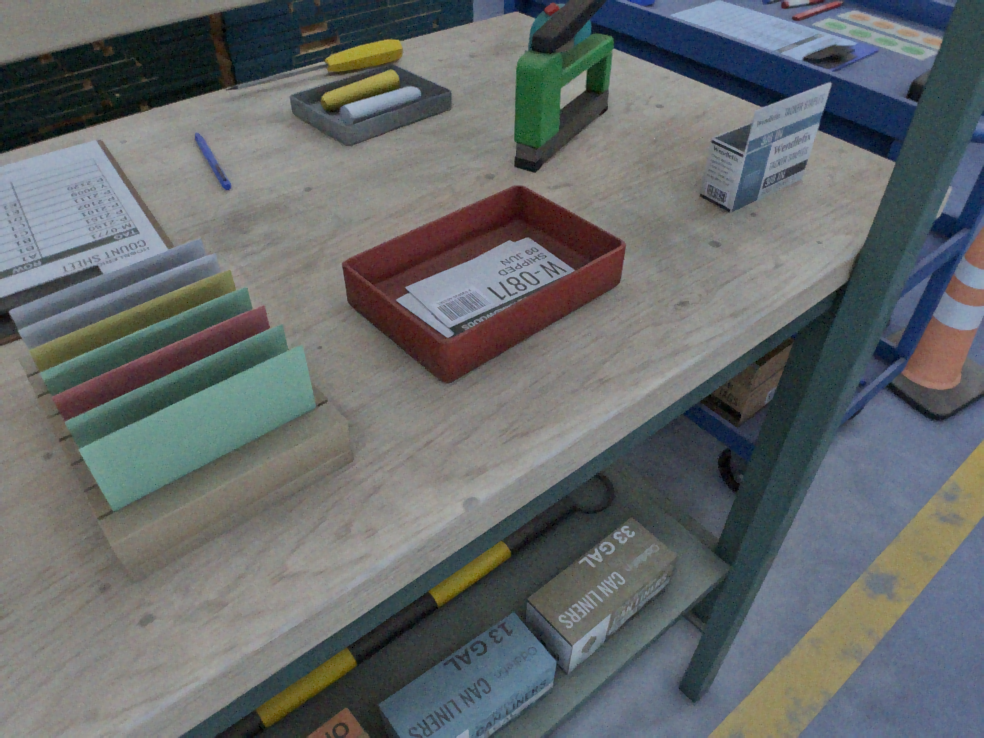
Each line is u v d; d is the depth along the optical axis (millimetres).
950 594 1399
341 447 457
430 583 574
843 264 648
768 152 680
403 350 551
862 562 1454
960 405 1750
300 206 701
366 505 447
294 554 421
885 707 1239
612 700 1252
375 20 2834
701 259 642
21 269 619
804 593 1404
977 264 1603
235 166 760
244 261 634
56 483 455
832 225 687
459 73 947
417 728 927
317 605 399
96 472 374
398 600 556
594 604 1058
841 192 734
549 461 481
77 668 368
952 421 1741
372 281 595
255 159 771
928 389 1790
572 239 633
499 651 1004
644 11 1158
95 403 407
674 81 937
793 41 1180
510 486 465
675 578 1197
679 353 551
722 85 1142
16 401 508
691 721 1226
